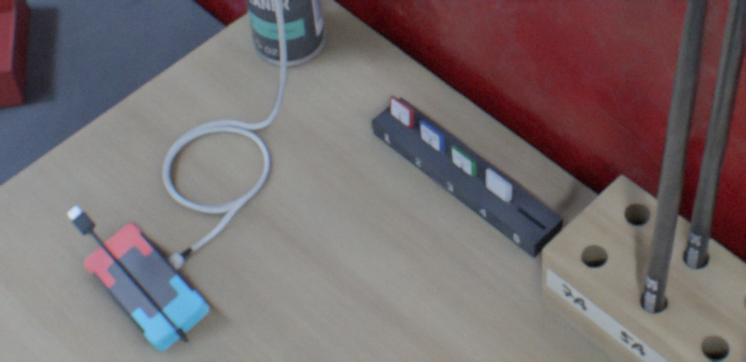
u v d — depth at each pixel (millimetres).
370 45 1221
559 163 1173
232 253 1081
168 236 1088
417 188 1128
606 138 1103
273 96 1180
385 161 1143
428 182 1132
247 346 1031
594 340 1036
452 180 1113
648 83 1024
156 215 1099
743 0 813
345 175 1132
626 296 988
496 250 1094
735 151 999
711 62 960
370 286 1068
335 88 1189
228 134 1153
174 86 1182
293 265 1077
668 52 987
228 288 1061
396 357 1031
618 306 983
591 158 1135
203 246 1083
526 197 1106
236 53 1208
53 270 1064
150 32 1441
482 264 1085
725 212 1049
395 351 1034
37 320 1036
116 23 1446
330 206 1113
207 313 1047
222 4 1454
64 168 1123
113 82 1397
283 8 1151
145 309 1028
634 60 1019
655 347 979
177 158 1135
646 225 1027
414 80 1199
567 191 1133
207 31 1445
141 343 1028
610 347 1025
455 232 1103
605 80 1059
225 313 1047
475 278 1077
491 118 1177
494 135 1166
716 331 974
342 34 1228
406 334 1044
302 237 1093
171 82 1185
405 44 1238
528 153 1155
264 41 1184
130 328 1036
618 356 1025
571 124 1126
